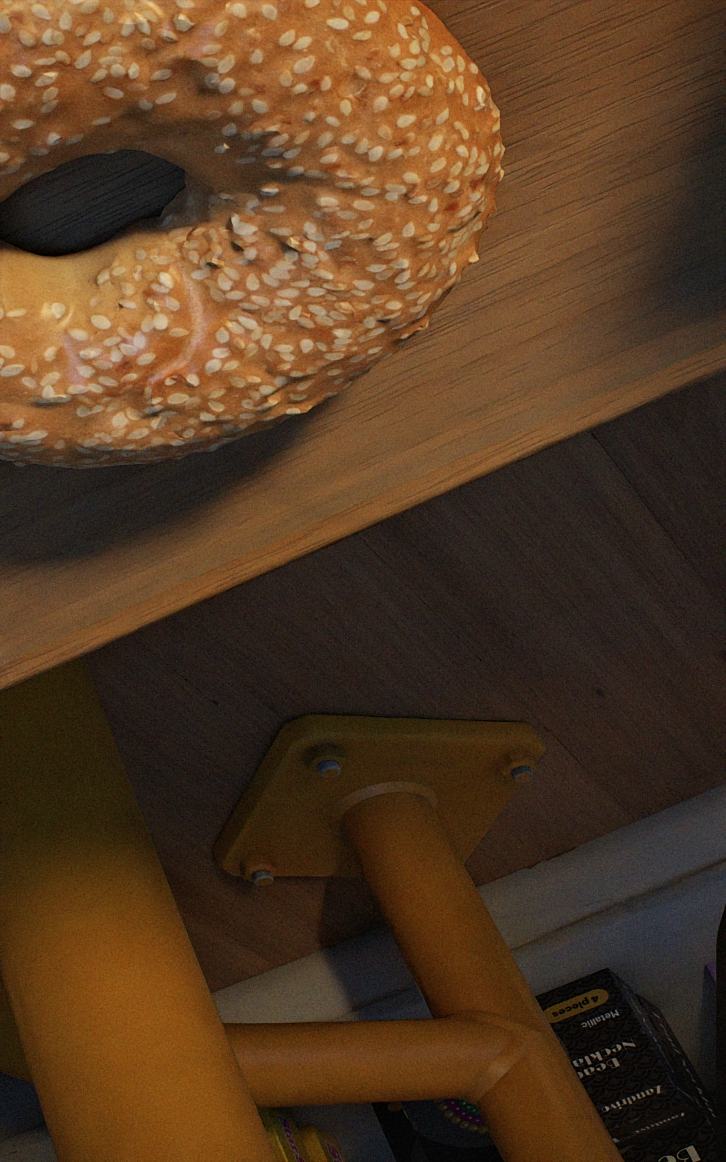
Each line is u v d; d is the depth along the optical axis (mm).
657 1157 1787
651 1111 1738
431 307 236
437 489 289
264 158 211
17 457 241
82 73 195
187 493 278
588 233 260
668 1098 1741
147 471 273
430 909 1596
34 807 865
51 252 242
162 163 236
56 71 194
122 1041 751
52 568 283
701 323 277
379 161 212
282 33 199
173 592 292
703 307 275
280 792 1687
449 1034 1458
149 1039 753
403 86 208
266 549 290
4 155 201
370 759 1683
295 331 229
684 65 243
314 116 206
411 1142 1921
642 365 281
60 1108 739
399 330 235
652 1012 1931
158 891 843
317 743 1649
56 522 276
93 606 291
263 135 207
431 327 266
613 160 252
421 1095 1443
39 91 195
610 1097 1767
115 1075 737
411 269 225
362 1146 2061
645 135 250
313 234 219
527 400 280
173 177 238
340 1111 1982
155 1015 765
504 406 280
